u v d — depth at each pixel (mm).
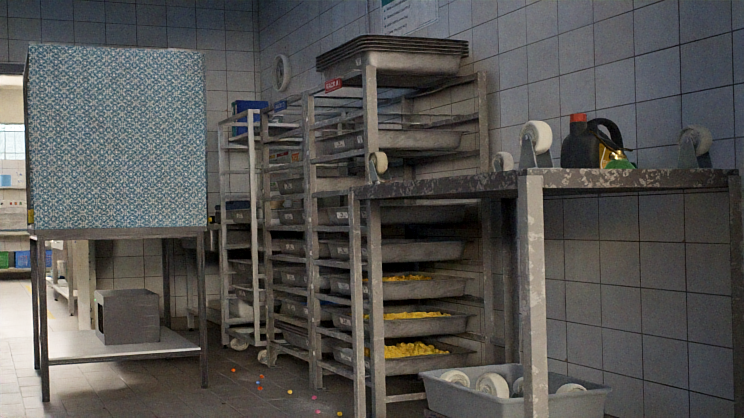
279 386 4177
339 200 4921
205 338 4155
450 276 3848
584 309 3125
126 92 4010
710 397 2594
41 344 3903
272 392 4029
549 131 2167
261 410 3655
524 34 3414
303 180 4256
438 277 3944
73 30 6117
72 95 3924
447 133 3657
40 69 3881
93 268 5543
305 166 4089
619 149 2641
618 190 2497
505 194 2725
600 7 2996
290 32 5934
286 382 4270
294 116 5912
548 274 3317
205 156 4219
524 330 2135
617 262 2955
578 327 3160
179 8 6380
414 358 3597
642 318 2852
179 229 4104
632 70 2859
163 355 4094
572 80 3148
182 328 6382
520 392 2810
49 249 12883
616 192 2736
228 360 4973
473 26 3761
